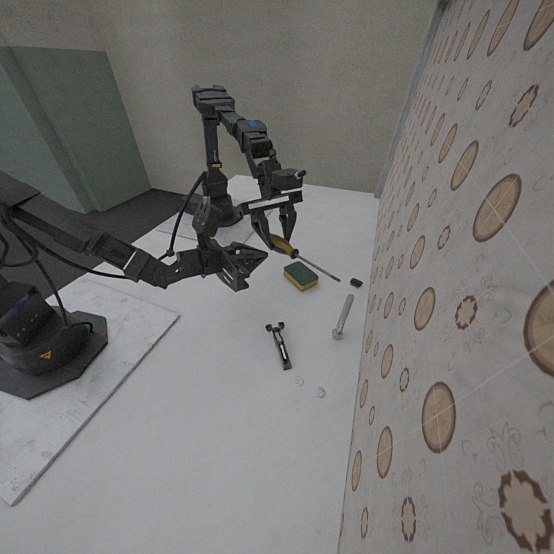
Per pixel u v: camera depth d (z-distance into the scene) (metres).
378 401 0.309
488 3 0.314
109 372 0.479
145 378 0.478
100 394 0.446
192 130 2.405
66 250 2.094
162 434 0.403
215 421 0.417
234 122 0.513
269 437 0.398
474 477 0.121
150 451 0.385
